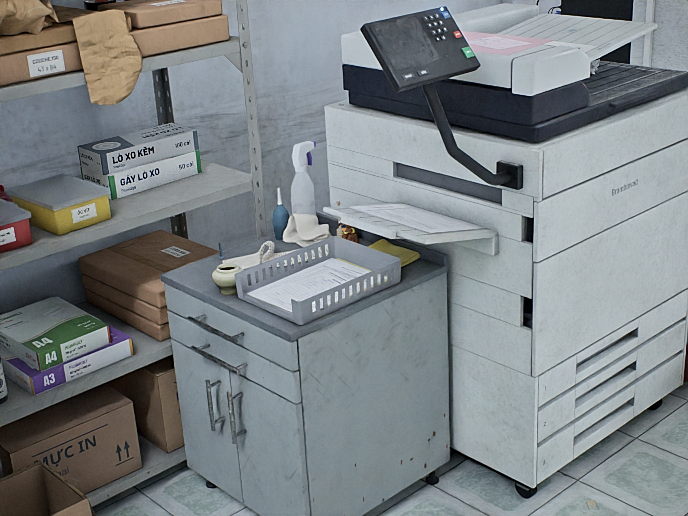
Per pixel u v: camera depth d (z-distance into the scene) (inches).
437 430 112.63
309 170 148.96
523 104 95.96
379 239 112.54
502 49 99.45
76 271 126.66
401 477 110.27
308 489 100.81
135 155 113.27
